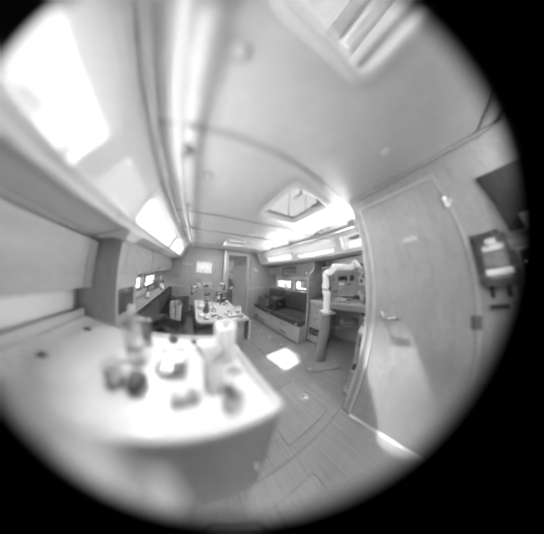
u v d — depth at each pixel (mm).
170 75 144
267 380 676
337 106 180
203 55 103
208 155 520
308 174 562
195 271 2730
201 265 2831
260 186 743
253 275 3235
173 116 297
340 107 177
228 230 1635
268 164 557
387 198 377
